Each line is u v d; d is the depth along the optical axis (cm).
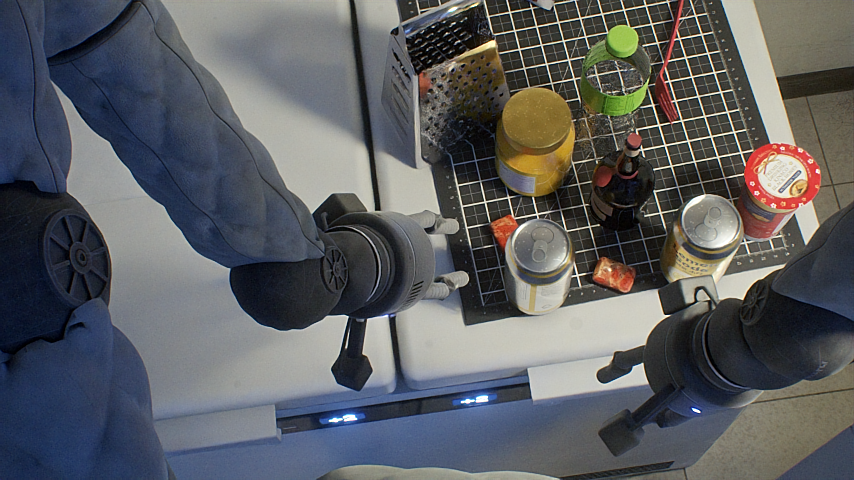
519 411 133.9
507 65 123.7
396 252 82.6
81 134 123.9
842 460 133.5
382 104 122.4
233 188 65.5
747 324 71.5
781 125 119.4
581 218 116.2
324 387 111.8
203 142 63.0
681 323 81.1
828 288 66.0
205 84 63.5
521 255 102.4
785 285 69.0
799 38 200.1
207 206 65.6
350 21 128.9
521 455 160.9
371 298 81.4
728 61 122.3
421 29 103.3
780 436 195.8
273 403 113.0
